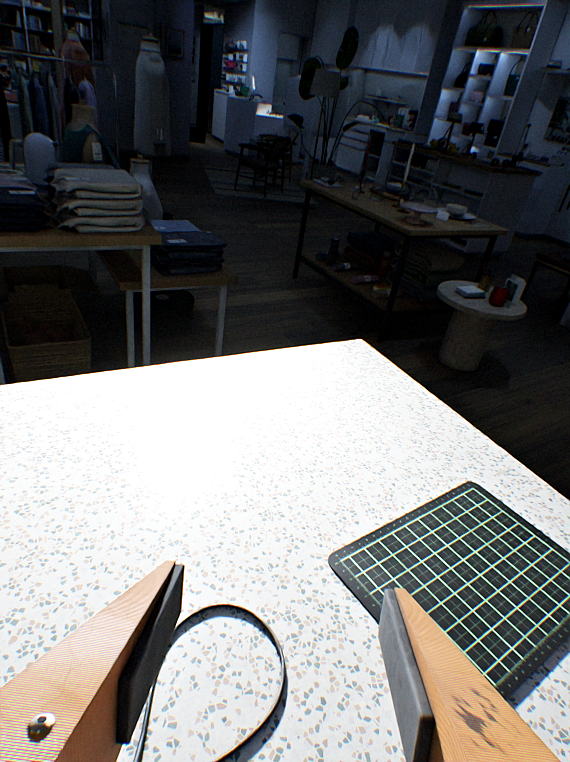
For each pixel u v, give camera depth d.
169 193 6.068
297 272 4.090
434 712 0.070
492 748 0.059
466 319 2.969
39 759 0.051
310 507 0.665
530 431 2.630
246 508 0.648
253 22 9.273
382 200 3.490
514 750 0.059
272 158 6.513
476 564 0.618
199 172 7.489
